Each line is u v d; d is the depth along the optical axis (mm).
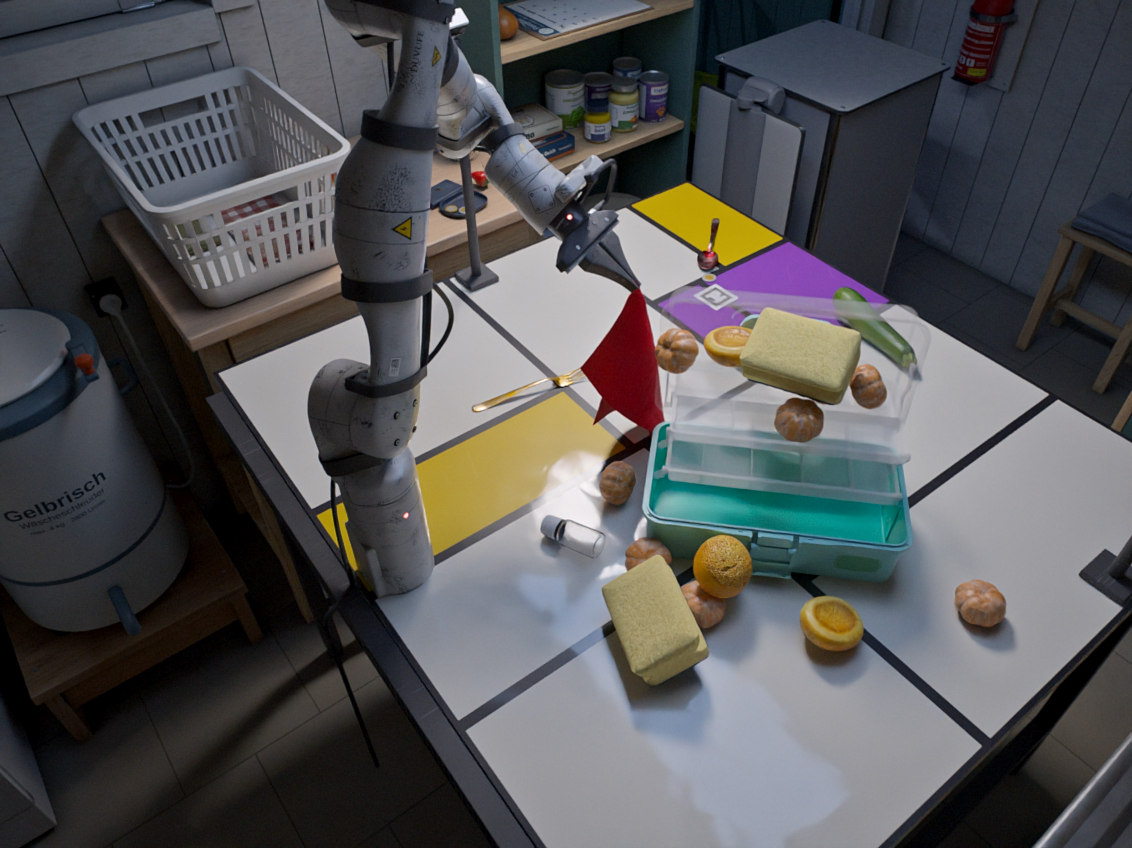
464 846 1692
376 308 853
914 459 1277
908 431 1319
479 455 1290
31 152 1586
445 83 930
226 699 1921
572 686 1017
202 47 1670
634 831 897
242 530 2267
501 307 1554
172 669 1975
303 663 1985
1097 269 2758
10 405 1410
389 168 801
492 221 1703
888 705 996
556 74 2173
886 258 2647
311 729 1869
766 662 1038
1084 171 2659
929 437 1310
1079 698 1906
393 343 876
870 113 2156
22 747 1755
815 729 976
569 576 1131
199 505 2271
